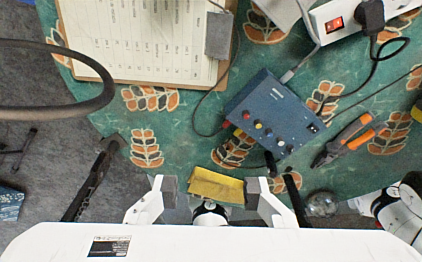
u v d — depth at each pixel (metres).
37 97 1.375
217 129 0.565
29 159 1.649
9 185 1.804
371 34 0.376
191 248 0.114
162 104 0.531
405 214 0.654
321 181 0.651
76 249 0.114
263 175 0.645
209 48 0.448
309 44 0.450
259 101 0.464
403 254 0.111
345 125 0.549
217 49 0.441
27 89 1.348
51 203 1.910
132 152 0.613
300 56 0.463
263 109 0.474
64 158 1.634
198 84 0.496
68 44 0.458
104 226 0.125
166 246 0.115
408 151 0.586
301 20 0.428
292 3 0.376
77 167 1.679
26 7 1.110
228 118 0.488
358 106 0.520
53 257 0.111
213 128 0.564
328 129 0.556
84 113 0.100
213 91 0.510
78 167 1.678
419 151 0.585
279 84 0.444
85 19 0.432
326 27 0.396
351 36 0.440
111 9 0.422
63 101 1.385
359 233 0.121
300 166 0.623
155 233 0.121
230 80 0.495
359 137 0.552
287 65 0.474
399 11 0.379
